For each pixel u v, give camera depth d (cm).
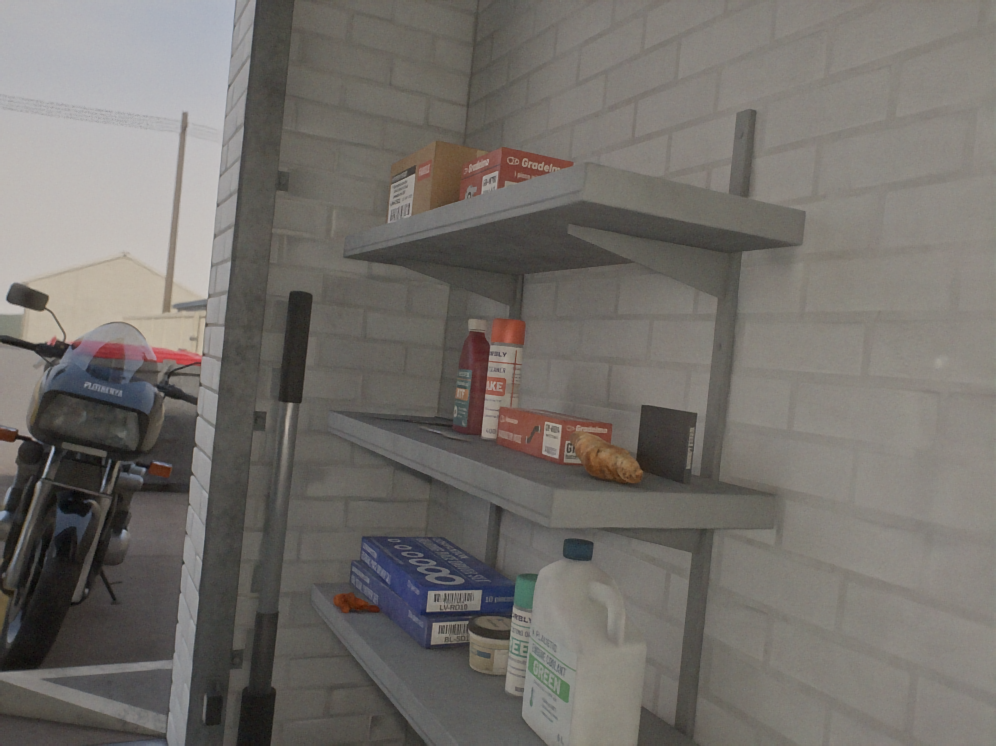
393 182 200.0
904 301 109.9
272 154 212.2
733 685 131.3
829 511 117.8
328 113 226.1
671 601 146.0
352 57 228.1
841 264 119.4
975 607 98.1
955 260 104.1
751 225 119.1
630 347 162.8
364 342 233.9
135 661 304.9
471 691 146.2
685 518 116.7
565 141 191.7
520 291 203.3
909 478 107.0
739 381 135.6
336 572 233.6
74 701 253.7
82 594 293.0
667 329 153.2
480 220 133.9
